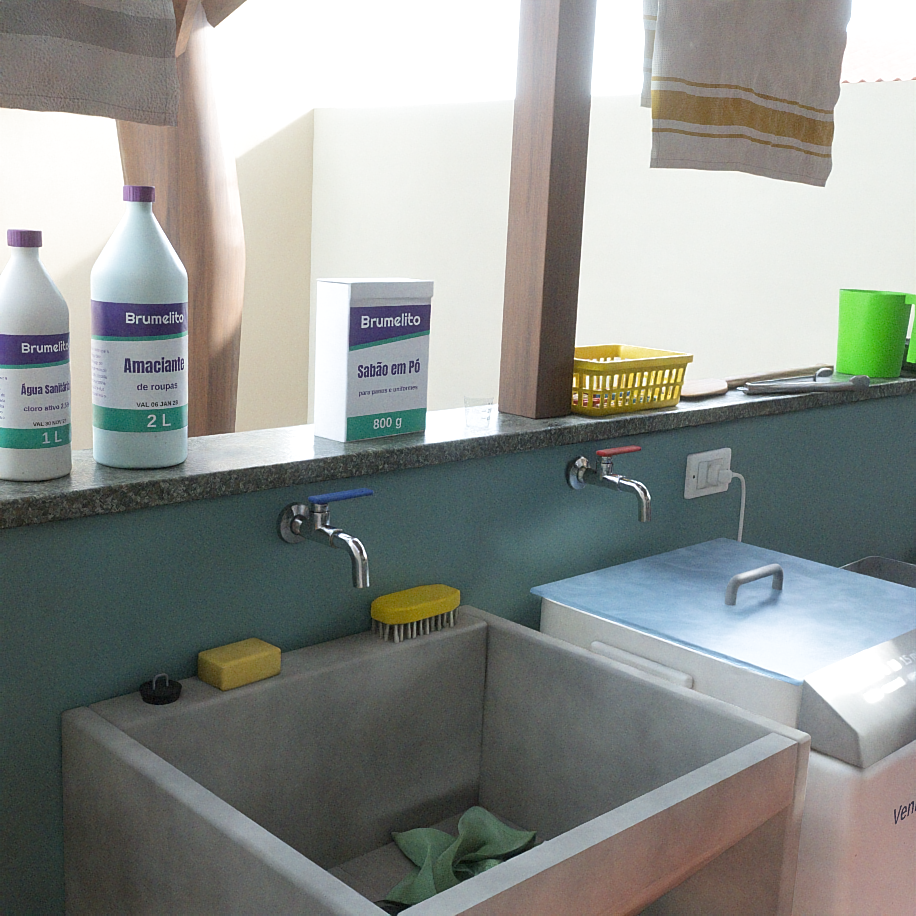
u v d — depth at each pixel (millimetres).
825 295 4396
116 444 1317
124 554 1293
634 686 1436
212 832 1063
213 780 1333
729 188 4642
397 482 1551
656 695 1413
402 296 1558
